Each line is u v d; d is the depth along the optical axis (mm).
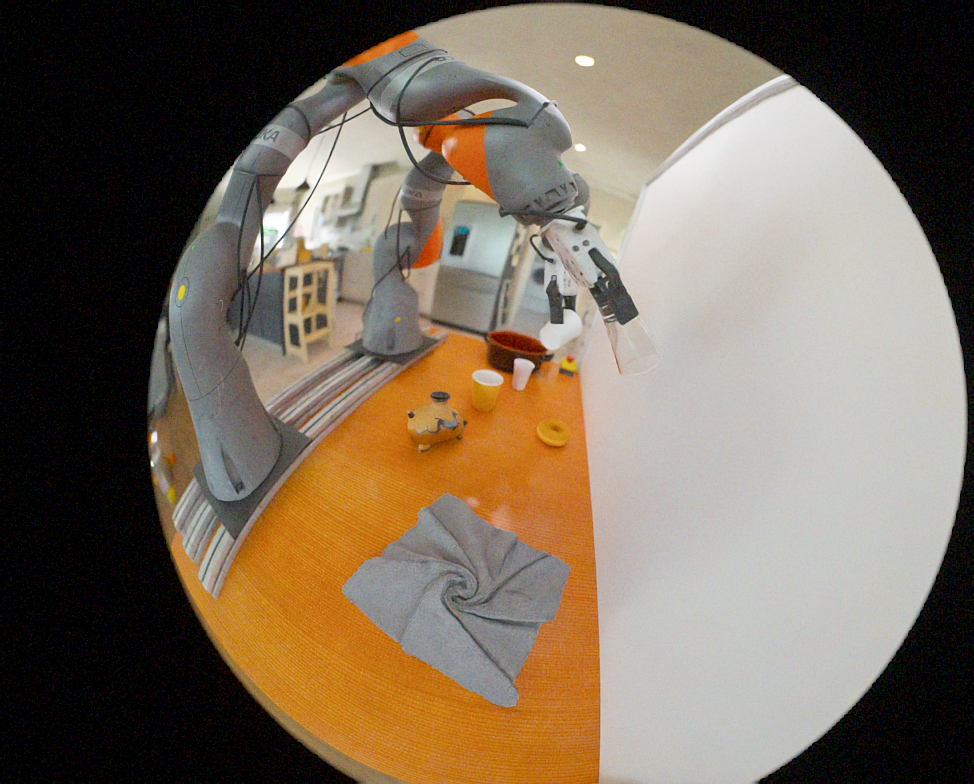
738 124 157
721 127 214
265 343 1488
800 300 144
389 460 468
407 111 106
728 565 168
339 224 2638
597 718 186
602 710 195
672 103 613
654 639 206
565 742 144
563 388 1031
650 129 1048
